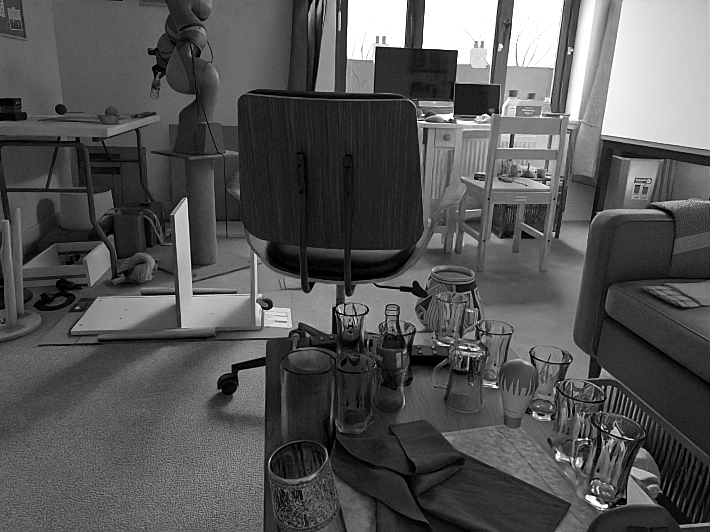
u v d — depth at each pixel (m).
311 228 1.419
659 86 2.896
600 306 1.667
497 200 2.899
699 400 1.285
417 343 1.155
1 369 1.840
